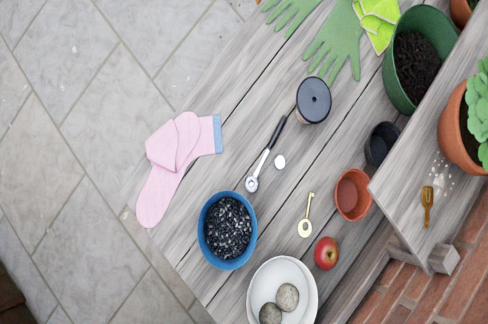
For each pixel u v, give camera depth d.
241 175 1.020
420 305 0.637
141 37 1.909
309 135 1.026
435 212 0.646
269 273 1.003
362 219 1.014
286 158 1.023
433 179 0.649
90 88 1.895
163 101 1.891
